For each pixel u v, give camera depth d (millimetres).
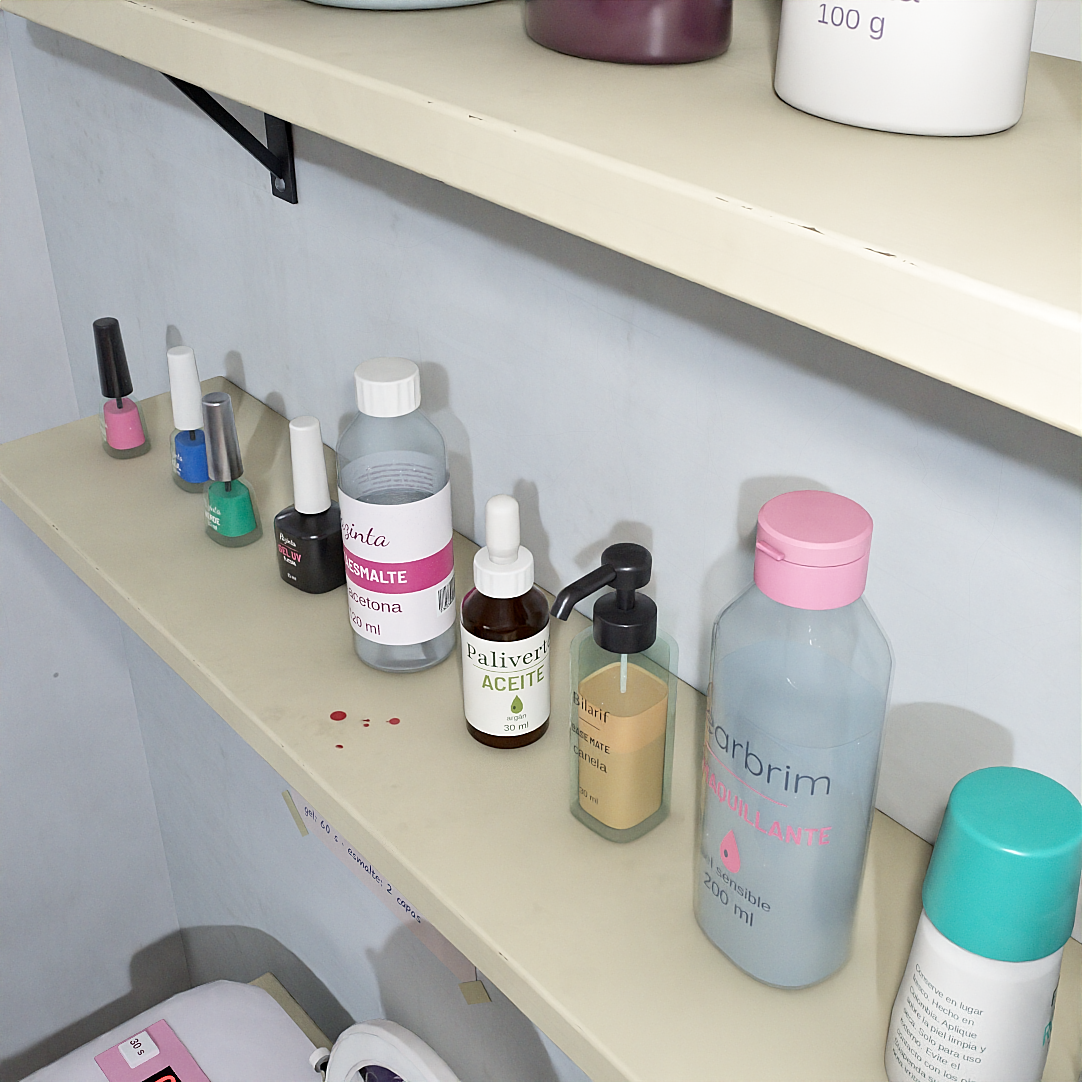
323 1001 1104
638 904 487
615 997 453
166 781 1231
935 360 249
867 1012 447
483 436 653
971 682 472
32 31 904
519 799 532
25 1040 1297
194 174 793
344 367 733
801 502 400
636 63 364
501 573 520
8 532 1084
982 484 441
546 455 619
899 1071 414
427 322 657
